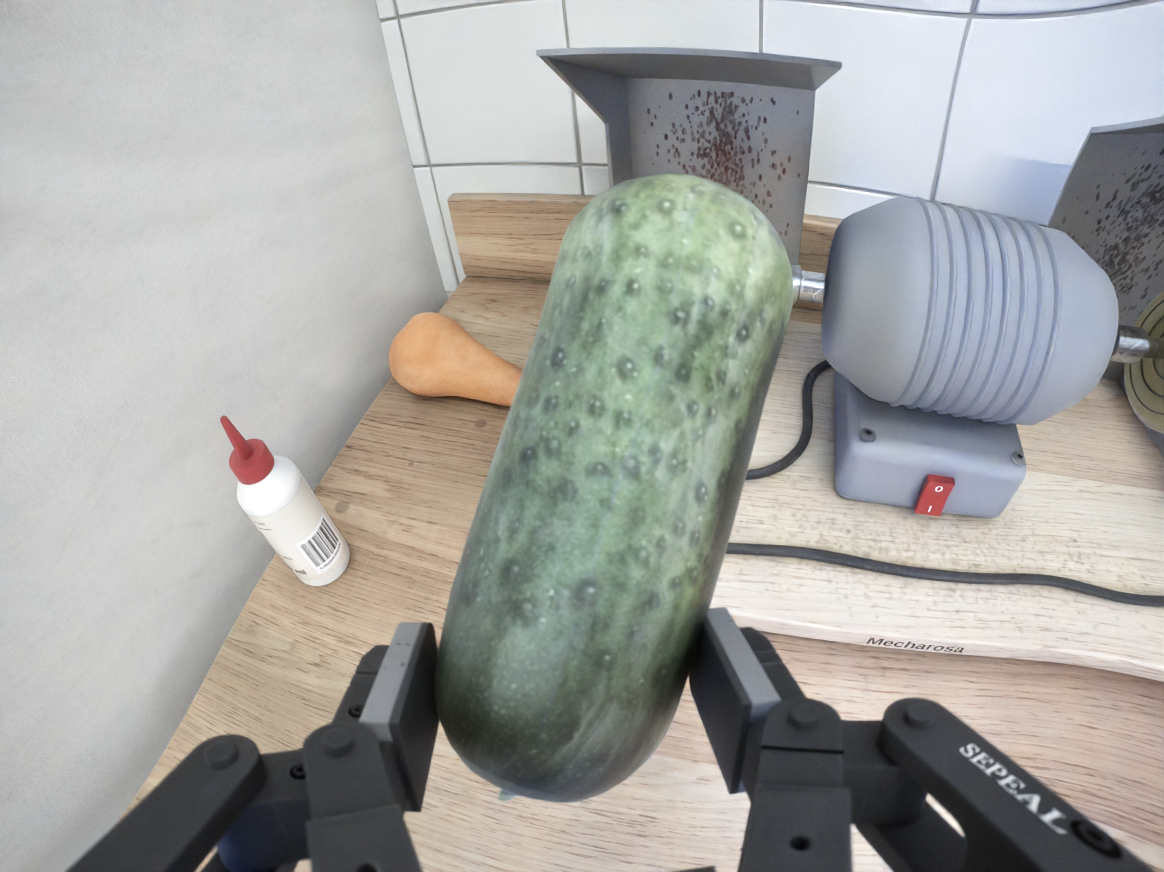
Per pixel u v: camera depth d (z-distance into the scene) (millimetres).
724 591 319
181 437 337
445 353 437
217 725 295
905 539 326
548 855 245
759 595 315
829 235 464
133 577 301
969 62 335
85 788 273
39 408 235
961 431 311
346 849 53
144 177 271
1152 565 283
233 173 338
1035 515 322
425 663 110
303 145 396
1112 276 342
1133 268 332
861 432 317
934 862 68
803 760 72
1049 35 308
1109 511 313
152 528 317
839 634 298
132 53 247
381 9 426
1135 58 306
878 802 75
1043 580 284
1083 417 373
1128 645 254
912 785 73
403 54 457
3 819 243
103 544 279
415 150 530
